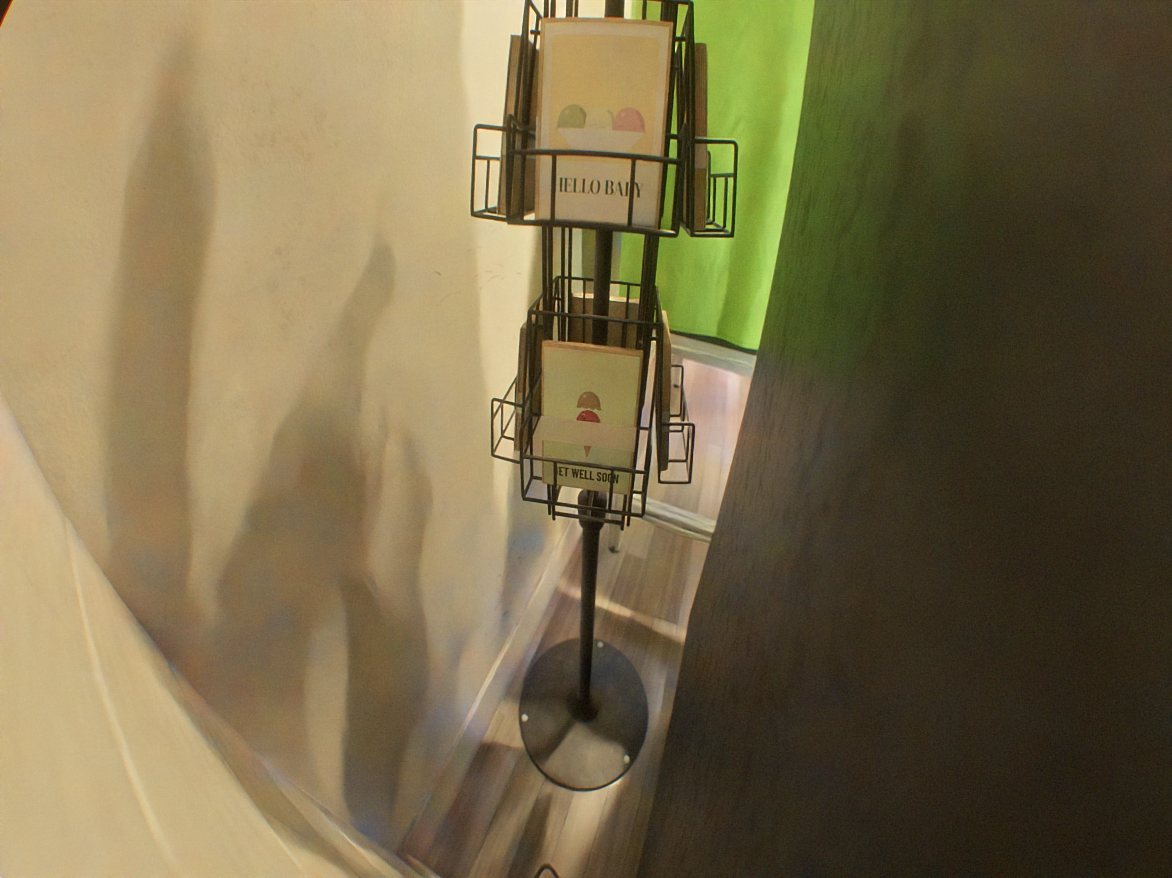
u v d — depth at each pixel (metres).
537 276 0.739
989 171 0.078
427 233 0.433
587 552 0.636
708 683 0.470
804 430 0.279
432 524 0.568
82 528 0.136
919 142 0.125
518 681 1.001
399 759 0.556
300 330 0.300
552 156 0.264
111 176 0.119
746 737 0.246
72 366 0.121
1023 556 0.059
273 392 0.285
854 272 0.207
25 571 0.053
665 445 0.469
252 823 0.131
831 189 0.278
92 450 0.140
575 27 0.243
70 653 0.063
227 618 0.260
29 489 0.080
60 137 0.080
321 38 0.229
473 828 0.719
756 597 0.328
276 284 0.265
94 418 0.140
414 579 0.544
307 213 0.276
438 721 0.670
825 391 0.240
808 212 0.368
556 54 0.252
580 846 0.715
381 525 0.459
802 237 0.389
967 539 0.080
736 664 0.341
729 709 0.320
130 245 0.144
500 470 0.756
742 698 0.287
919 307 0.124
